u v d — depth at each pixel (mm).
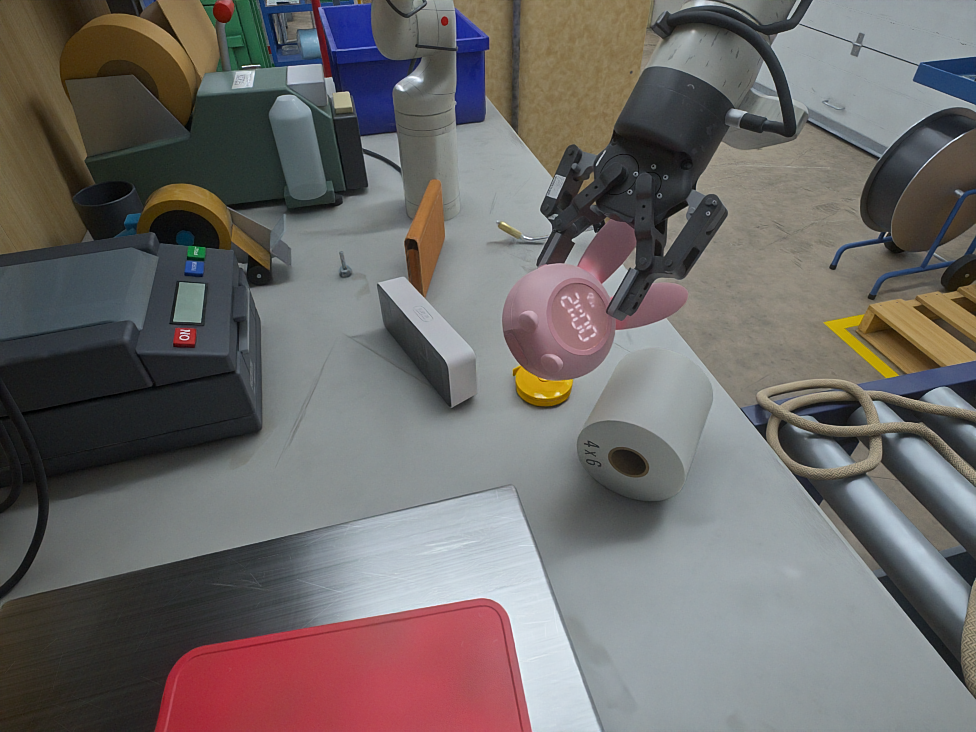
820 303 2239
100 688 362
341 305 789
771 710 417
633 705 420
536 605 397
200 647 377
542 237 894
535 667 367
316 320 765
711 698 423
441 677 362
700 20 382
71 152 958
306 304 791
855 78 3284
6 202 750
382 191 1044
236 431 605
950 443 661
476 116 1280
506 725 342
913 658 442
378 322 760
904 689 426
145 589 409
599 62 1710
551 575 496
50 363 496
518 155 1155
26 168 813
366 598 402
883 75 3116
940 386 697
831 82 3445
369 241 914
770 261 2464
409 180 919
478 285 820
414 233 732
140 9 1327
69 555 516
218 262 657
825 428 617
